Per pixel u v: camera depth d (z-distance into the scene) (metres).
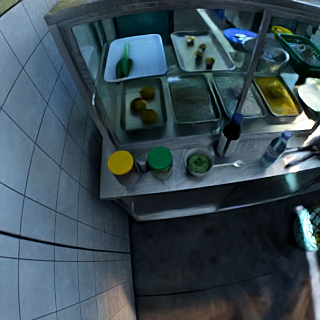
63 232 0.539
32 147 0.444
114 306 0.804
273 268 1.241
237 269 1.279
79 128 0.779
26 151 0.416
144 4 0.308
